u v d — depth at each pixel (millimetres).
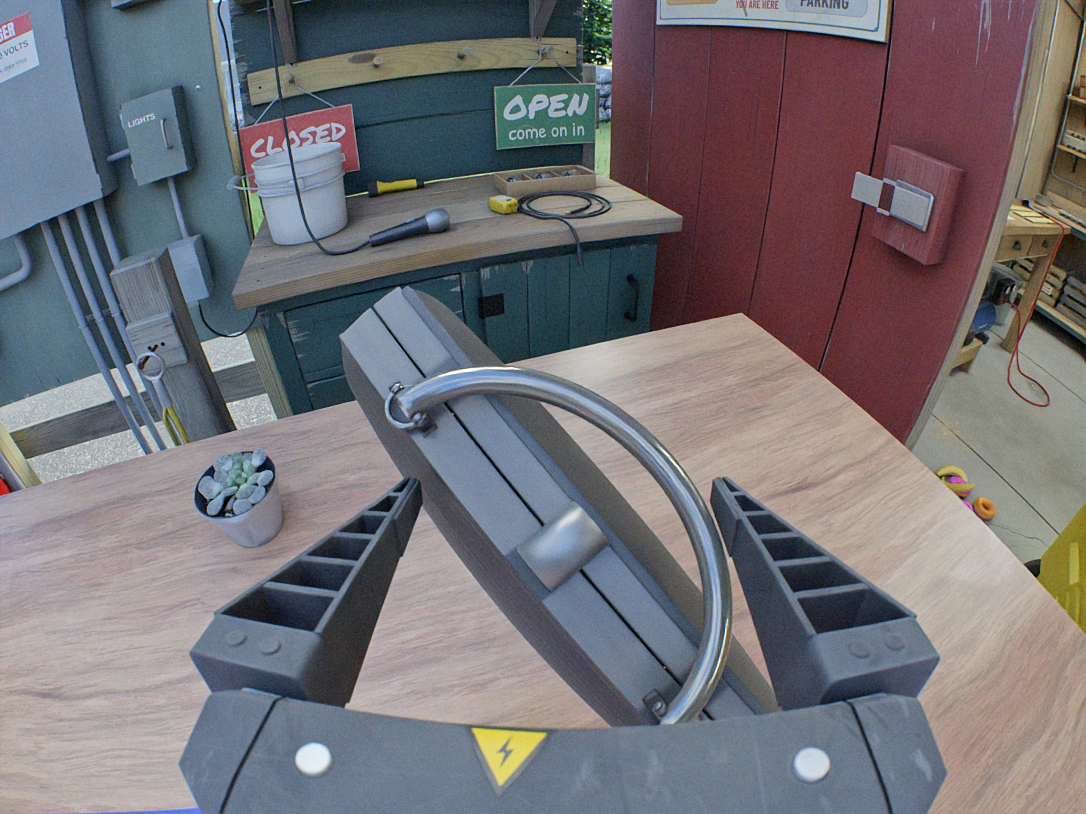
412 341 166
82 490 492
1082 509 859
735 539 134
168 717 297
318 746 61
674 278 1432
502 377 151
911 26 515
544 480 153
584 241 1045
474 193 1250
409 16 1066
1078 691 246
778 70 822
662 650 138
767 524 133
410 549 452
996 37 395
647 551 160
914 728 57
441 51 1138
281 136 1085
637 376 656
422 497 165
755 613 114
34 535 426
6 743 231
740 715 130
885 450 529
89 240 931
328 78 1080
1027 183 2420
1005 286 2070
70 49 628
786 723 63
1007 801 201
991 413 1861
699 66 1037
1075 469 1507
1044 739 227
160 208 1019
